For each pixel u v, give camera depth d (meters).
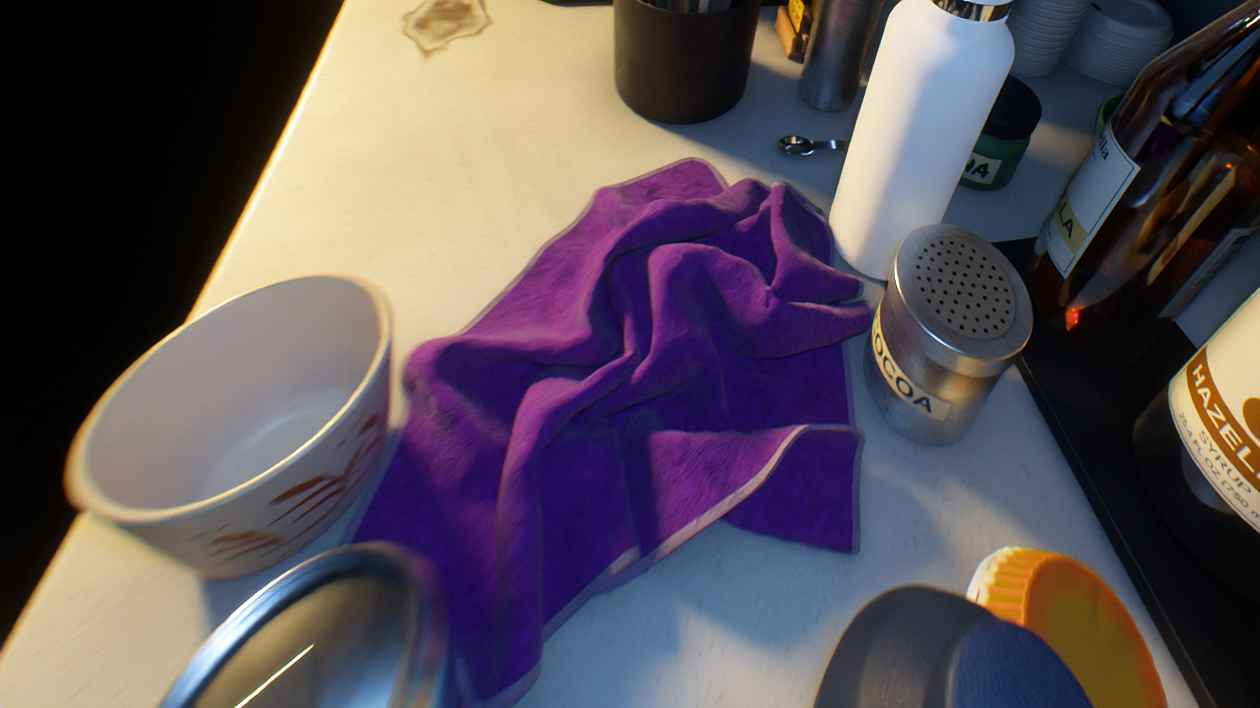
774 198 0.455
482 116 0.517
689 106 0.522
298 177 0.459
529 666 0.282
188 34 1.818
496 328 0.391
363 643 0.213
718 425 0.358
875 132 0.394
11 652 0.299
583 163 0.493
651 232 0.403
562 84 0.555
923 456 0.376
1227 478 0.329
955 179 0.405
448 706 0.240
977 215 0.511
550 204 0.462
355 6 0.599
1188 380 0.350
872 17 0.520
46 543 1.063
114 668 0.296
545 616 0.309
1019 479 0.378
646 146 0.514
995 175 0.518
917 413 0.366
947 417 0.361
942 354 0.332
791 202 0.461
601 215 0.453
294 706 0.204
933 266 0.360
